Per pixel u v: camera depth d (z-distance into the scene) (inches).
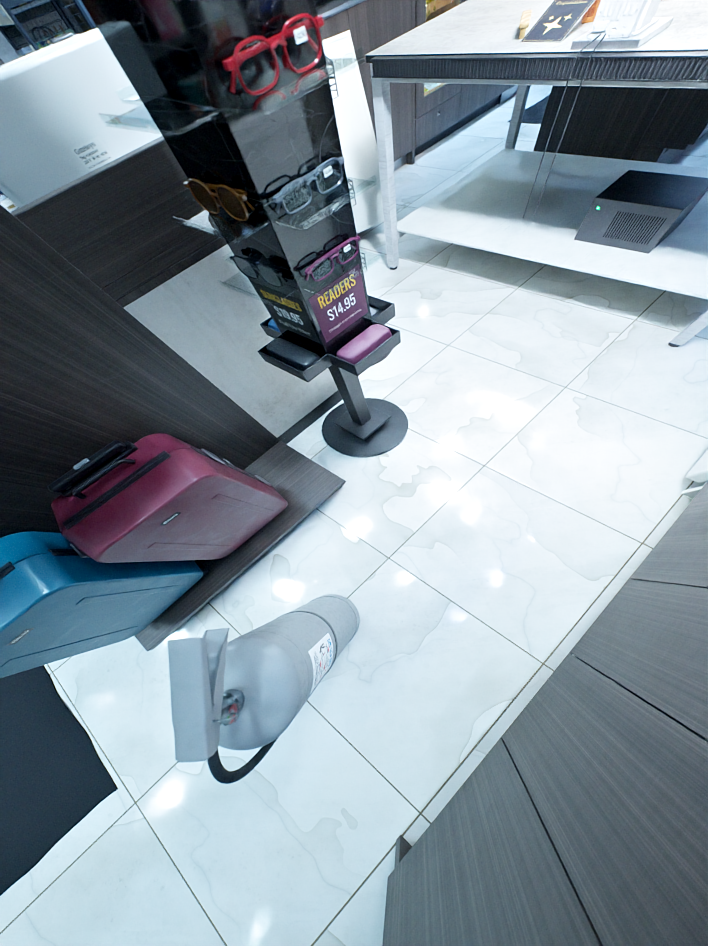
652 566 33.64
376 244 78.41
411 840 31.99
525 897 18.37
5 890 34.80
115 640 35.29
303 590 44.35
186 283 26.32
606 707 24.27
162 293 25.62
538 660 36.95
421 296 67.58
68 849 35.67
